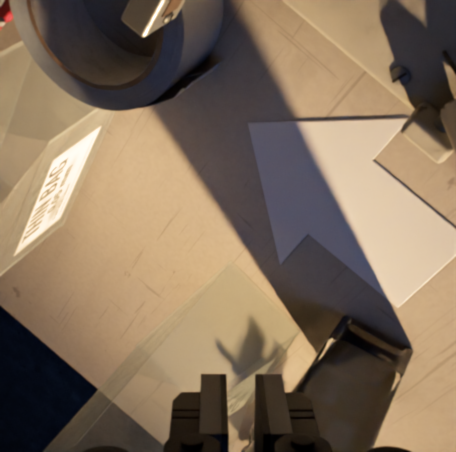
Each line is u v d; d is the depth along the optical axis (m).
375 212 0.489
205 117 0.511
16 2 0.473
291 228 0.523
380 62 0.423
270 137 0.496
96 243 0.610
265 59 0.473
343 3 0.417
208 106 0.506
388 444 0.581
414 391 0.546
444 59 0.408
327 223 0.509
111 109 0.481
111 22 0.507
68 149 0.505
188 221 0.559
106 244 0.606
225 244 0.555
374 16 0.413
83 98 0.486
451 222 0.472
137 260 0.600
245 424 0.637
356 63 0.449
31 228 0.547
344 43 0.427
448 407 0.540
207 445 0.184
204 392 0.212
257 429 0.216
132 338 0.645
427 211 0.474
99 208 0.591
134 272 0.607
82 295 0.646
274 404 0.206
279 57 0.468
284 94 0.478
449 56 0.403
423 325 0.516
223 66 0.487
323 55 0.455
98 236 0.605
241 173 0.520
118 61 0.501
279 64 0.470
